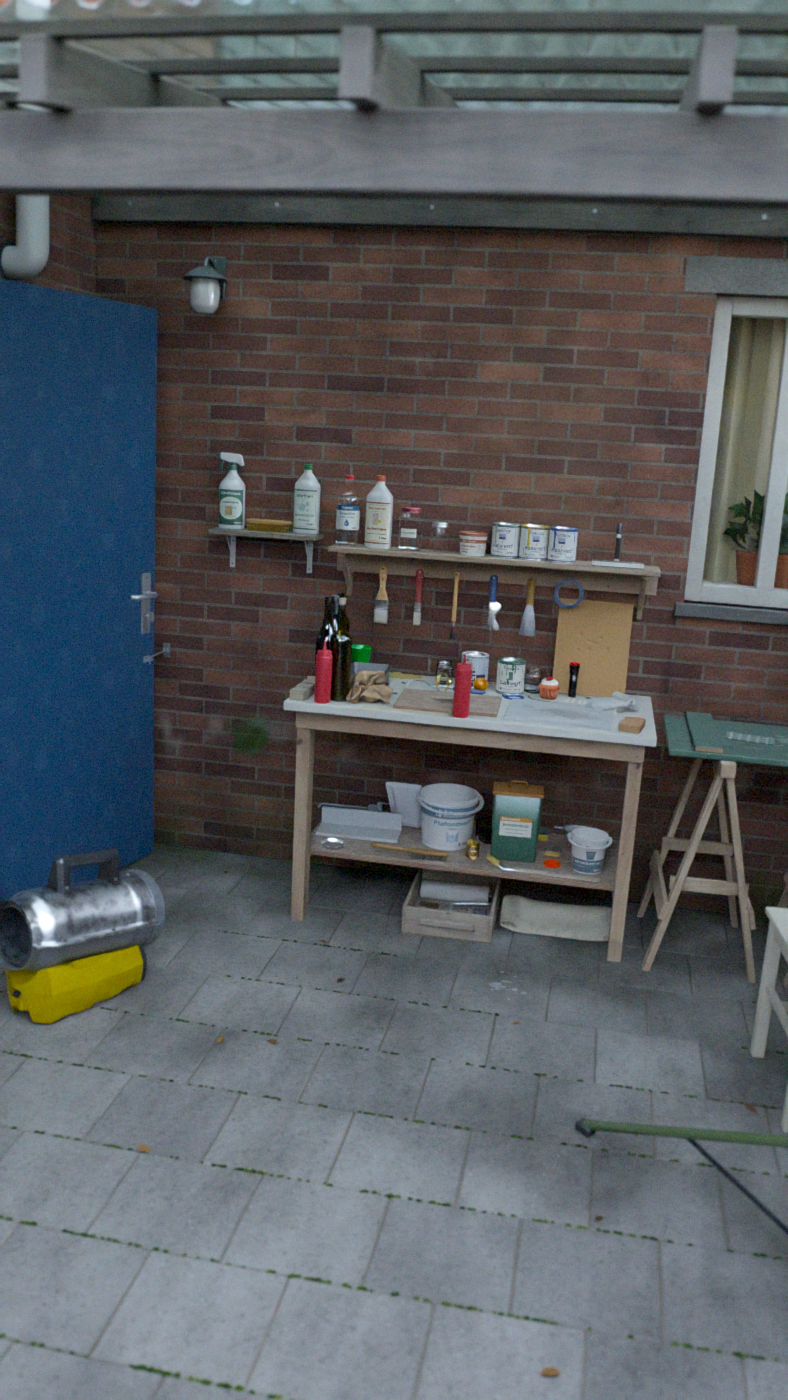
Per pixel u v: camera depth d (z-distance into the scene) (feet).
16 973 10.289
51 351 11.522
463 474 13.127
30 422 11.407
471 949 12.359
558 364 12.654
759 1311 7.247
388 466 13.271
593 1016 11.034
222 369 13.386
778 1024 11.048
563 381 12.685
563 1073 9.992
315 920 12.880
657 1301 7.304
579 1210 8.175
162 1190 8.138
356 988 11.345
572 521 13.011
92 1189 8.099
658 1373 6.709
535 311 12.574
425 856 12.777
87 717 12.945
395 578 13.553
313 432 13.349
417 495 13.283
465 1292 7.309
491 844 12.856
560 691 13.154
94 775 13.217
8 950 10.314
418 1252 7.659
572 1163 8.724
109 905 10.610
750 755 11.419
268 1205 8.049
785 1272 7.617
